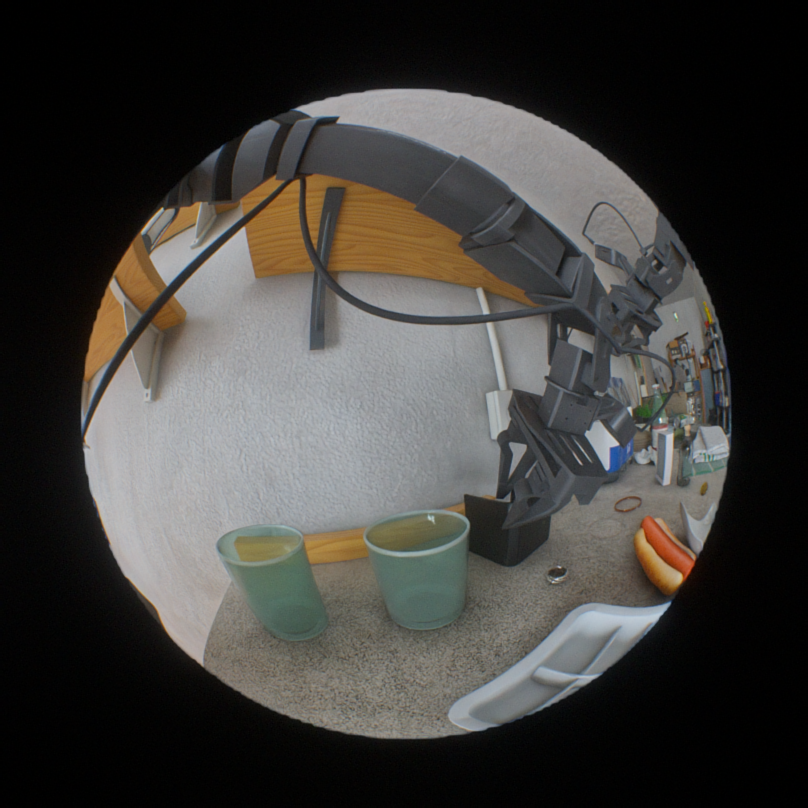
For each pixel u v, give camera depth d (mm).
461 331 410
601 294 99
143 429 176
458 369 397
